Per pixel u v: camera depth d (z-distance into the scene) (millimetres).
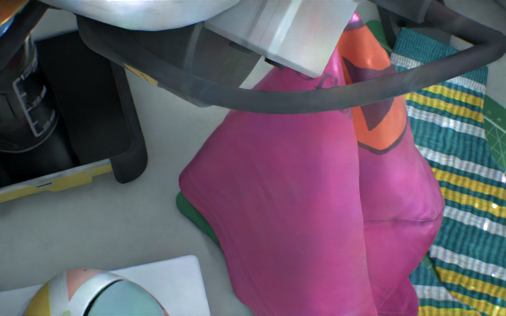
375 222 461
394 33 563
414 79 146
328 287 392
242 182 400
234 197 417
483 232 489
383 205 432
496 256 480
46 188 496
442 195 480
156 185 518
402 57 560
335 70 314
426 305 462
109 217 505
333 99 148
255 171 383
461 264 477
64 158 490
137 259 489
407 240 473
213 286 479
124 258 489
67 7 132
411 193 423
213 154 404
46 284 373
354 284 396
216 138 392
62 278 372
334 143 337
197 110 552
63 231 499
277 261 407
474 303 462
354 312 407
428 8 151
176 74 156
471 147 525
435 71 146
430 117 539
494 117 544
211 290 477
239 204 416
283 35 159
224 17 162
